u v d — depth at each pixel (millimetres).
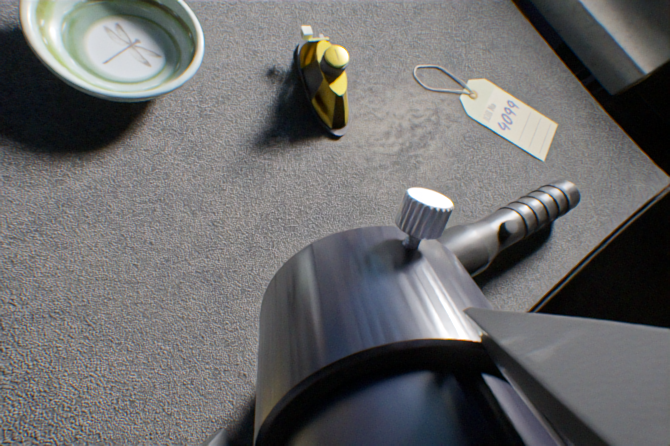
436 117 343
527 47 395
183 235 262
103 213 253
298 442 70
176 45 288
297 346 79
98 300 239
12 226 239
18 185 246
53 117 262
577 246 342
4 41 269
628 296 1357
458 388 67
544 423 56
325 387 72
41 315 230
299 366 74
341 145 312
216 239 266
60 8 270
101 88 261
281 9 333
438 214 89
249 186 283
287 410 73
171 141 278
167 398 234
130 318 241
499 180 341
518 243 328
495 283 312
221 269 262
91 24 277
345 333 74
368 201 304
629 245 1422
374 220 301
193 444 231
